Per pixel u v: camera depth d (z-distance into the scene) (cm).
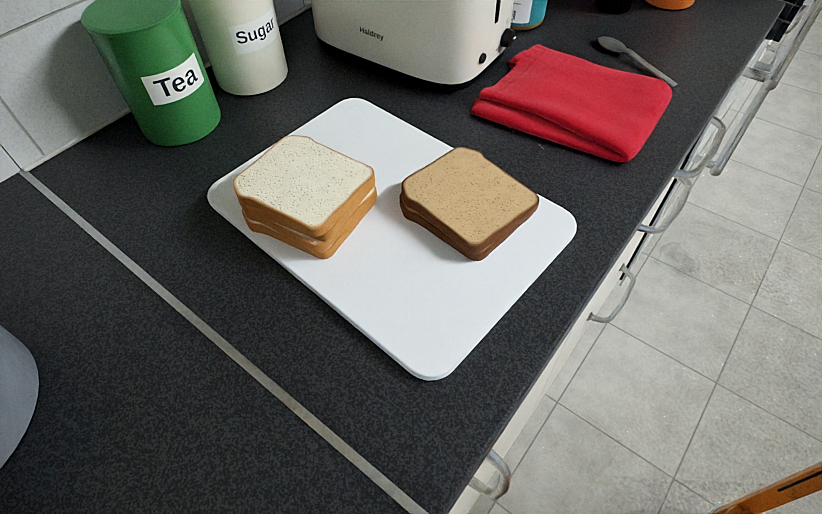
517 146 59.9
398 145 59.4
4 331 42.2
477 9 58.9
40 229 54.7
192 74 57.8
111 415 41.6
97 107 64.1
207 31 61.7
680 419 129.0
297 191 48.4
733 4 78.1
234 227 53.8
